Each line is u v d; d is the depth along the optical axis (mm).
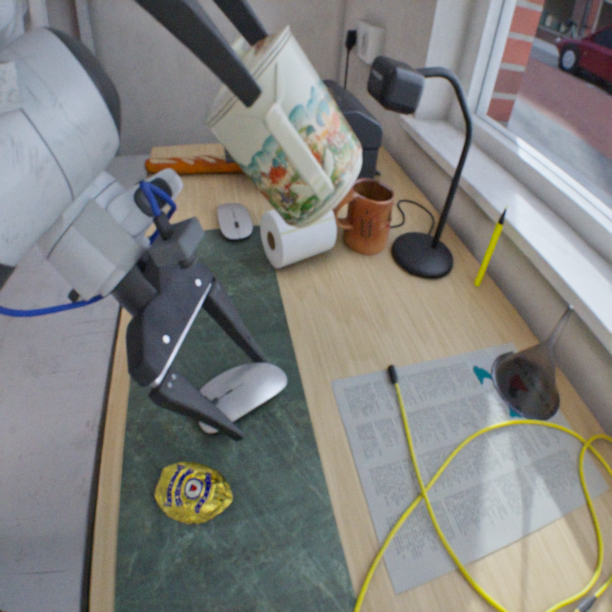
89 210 277
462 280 621
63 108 196
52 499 340
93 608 270
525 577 319
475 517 357
